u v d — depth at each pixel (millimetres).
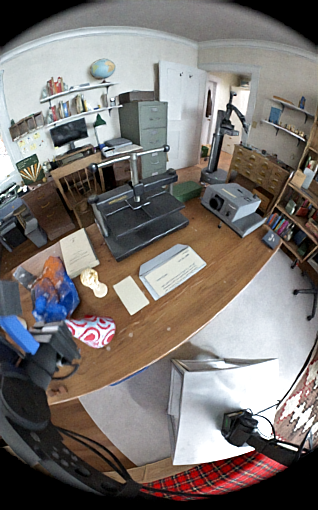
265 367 387
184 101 1722
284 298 1207
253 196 652
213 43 737
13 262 1455
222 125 1515
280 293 1246
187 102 1761
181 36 691
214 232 673
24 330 137
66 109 1057
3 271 1357
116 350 385
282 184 1325
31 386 78
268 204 1693
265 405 275
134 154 423
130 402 735
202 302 482
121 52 813
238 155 1645
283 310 1132
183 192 763
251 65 752
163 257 587
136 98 1286
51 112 973
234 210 559
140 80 1312
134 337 413
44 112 1011
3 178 1202
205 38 652
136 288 512
